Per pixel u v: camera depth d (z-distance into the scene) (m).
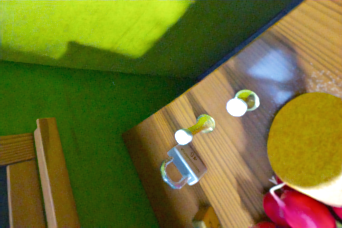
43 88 0.292
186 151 0.201
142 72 0.538
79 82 0.356
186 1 0.347
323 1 0.139
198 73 0.831
